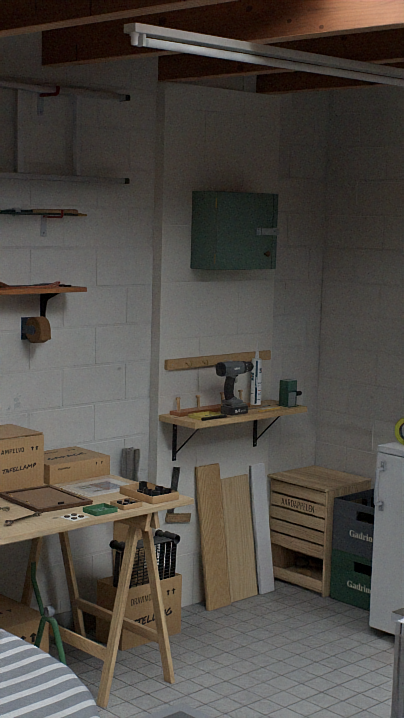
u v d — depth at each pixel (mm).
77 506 4136
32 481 4405
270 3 3611
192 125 5003
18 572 4704
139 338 5010
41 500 4171
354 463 5742
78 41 4322
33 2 3499
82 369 4812
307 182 5649
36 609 4788
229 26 3748
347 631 5048
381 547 4897
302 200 5639
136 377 5024
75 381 4794
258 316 5428
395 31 4008
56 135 4587
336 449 5821
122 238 4881
